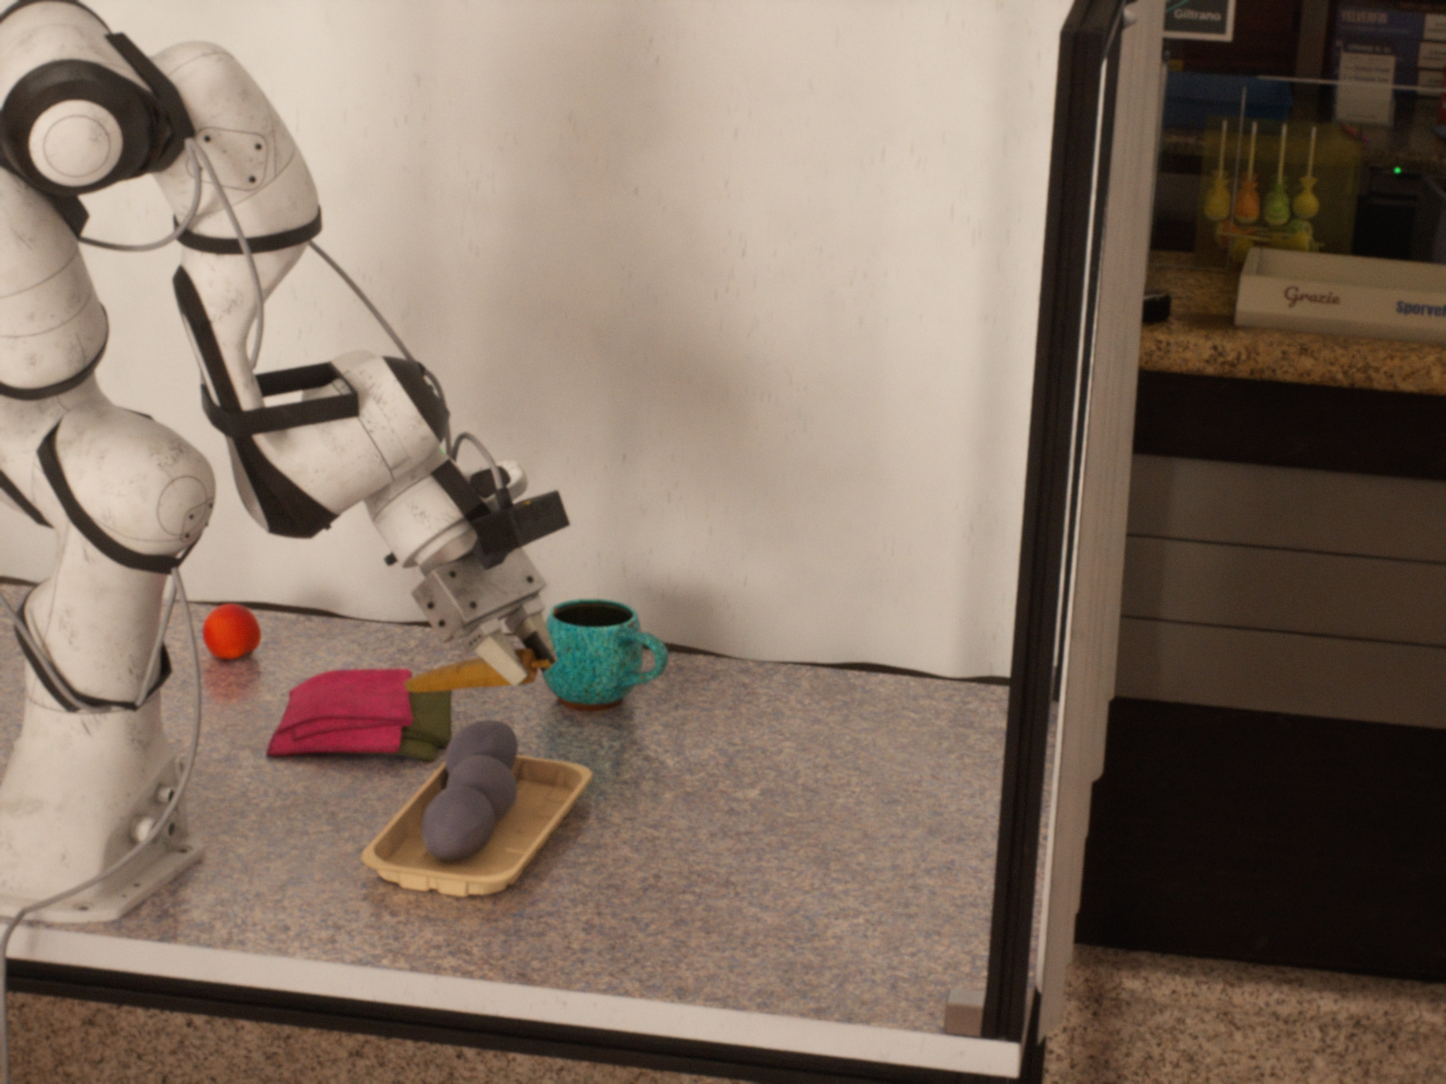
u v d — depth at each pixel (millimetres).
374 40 3105
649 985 2533
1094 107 2237
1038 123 3033
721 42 3055
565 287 3154
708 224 3114
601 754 2977
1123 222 2412
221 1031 3617
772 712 3095
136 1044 3640
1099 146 2979
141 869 2672
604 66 3072
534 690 3122
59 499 2570
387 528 2737
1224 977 3394
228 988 2581
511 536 2668
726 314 3133
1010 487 3151
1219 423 3227
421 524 2720
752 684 3163
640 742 3008
